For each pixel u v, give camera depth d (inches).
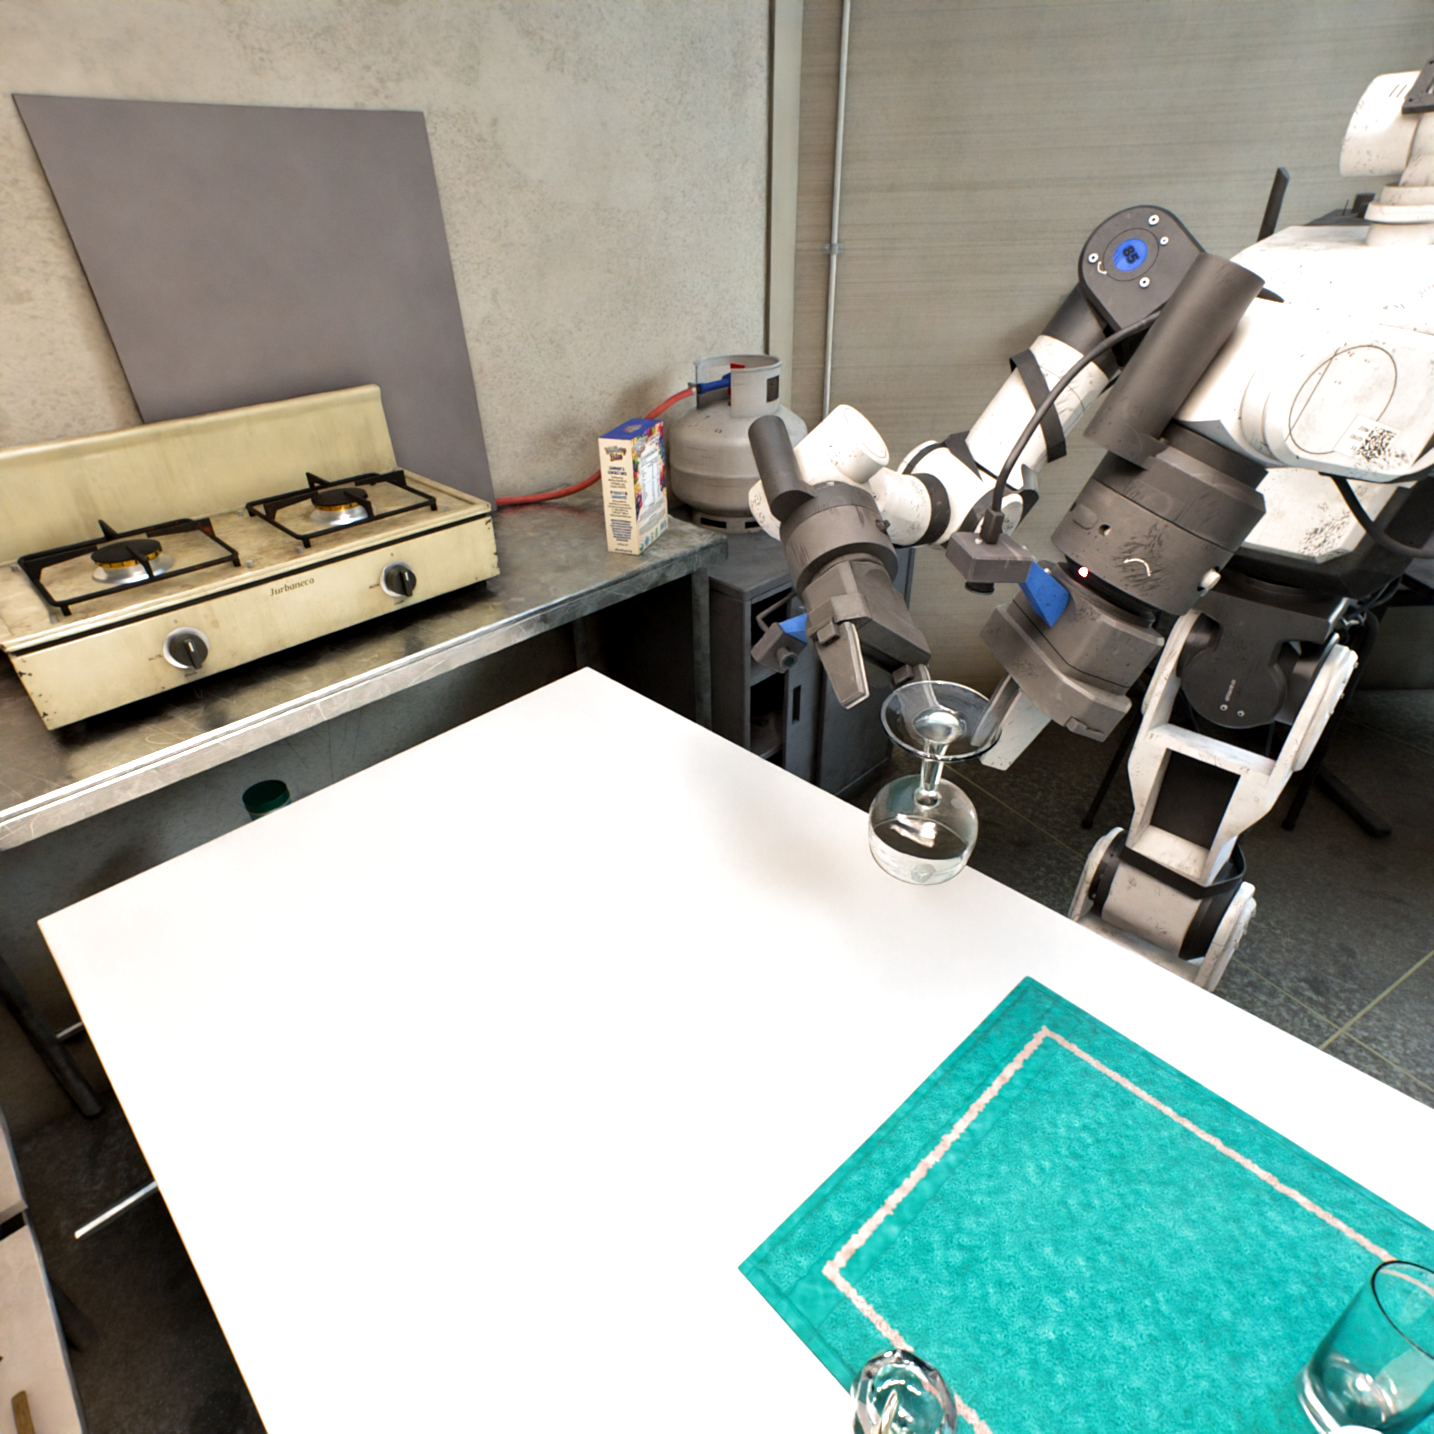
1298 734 36.04
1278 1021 67.48
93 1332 50.37
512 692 78.12
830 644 24.80
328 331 54.83
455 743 47.02
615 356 72.01
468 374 62.35
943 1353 22.05
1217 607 35.80
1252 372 15.95
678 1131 27.60
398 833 40.64
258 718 42.55
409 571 49.28
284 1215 25.59
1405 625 103.91
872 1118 27.80
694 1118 27.97
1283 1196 25.20
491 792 43.19
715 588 67.81
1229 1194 25.28
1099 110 75.37
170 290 48.42
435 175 56.58
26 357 45.78
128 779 39.29
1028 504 36.90
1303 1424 20.76
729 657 69.98
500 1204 25.73
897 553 79.24
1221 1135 26.81
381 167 53.83
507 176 59.91
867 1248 24.26
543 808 42.00
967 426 90.22
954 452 37.01
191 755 40.90
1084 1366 21.75
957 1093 28.30
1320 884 80.12
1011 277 82.49
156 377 49.29
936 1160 26.38
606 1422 21.13
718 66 68.29
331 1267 24.32
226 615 43.90
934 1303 23.03
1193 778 41.02
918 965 33.14
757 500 30.53
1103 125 75.97
